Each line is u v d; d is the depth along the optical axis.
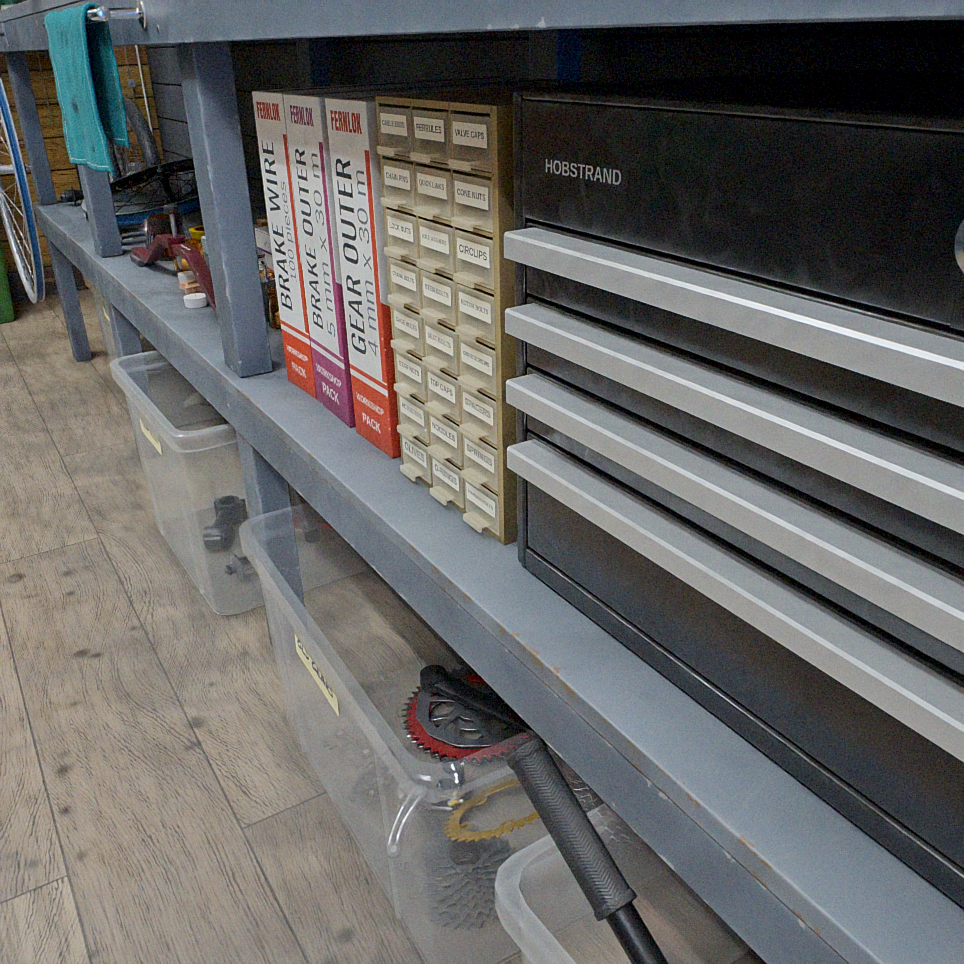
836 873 0.456
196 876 1.011
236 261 1.088
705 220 0.459
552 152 0.551
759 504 0.454
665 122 0.465
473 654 0.718
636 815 0.567
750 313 0.420
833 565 0.416
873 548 0.413
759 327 0.418
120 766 1.169
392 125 0.732
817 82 0.554
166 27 0.953
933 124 0.345
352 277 0.883
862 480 0.390
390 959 0.913
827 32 0.961
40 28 1.626
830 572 0.419
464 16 0.482
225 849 1.044
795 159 0.403
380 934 0.940
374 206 0.807
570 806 0.653
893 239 0.372
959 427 0.370
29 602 1.520
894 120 0.358
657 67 1.177
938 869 0.437
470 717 1.209
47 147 3.237
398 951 0.921
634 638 0.611
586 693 0.587
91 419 2.255
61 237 2.176
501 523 0.751
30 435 2.175
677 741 0.545
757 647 0.510
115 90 1.090
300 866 1.020
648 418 0.541
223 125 1.022
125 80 3.288
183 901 0.982
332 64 1.997
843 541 0.419
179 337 1.325
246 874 1.012
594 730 0.585
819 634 0.439
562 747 0.629
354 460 0.918
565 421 0.575
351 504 0.868
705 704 0.563
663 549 0.522
